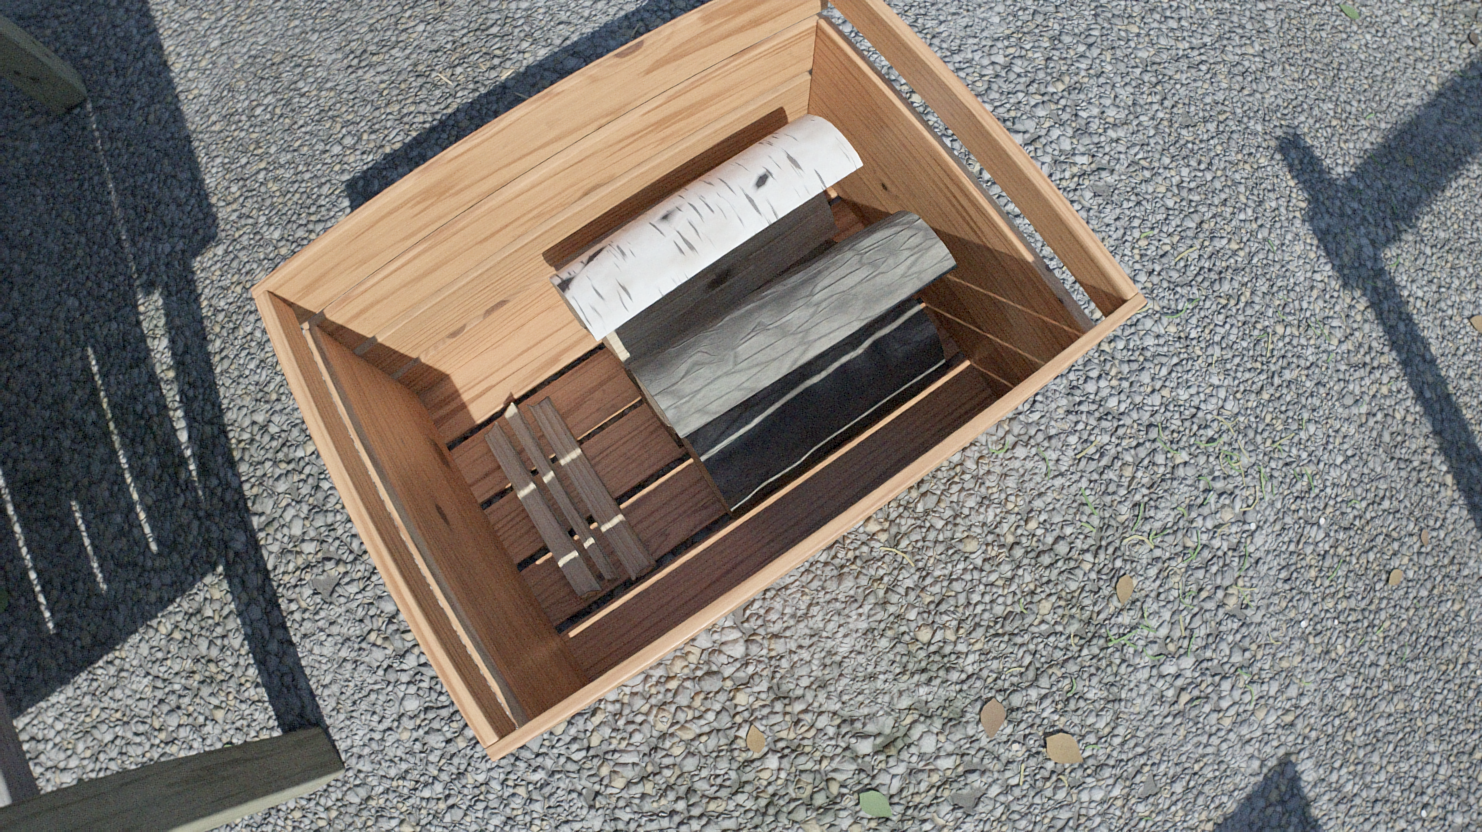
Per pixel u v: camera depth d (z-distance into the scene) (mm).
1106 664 717
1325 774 682
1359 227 846
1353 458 770
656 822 678
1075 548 745
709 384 578
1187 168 853
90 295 795
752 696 709
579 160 602
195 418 760
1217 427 777
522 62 869
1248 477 764
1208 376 790
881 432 759
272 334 470
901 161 652
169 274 802
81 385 766
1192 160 856
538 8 890
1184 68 892
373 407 584
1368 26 939
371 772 678
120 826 375
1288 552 744
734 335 591
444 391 762
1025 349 657
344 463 455
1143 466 765
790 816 682
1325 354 801
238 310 791
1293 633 723
